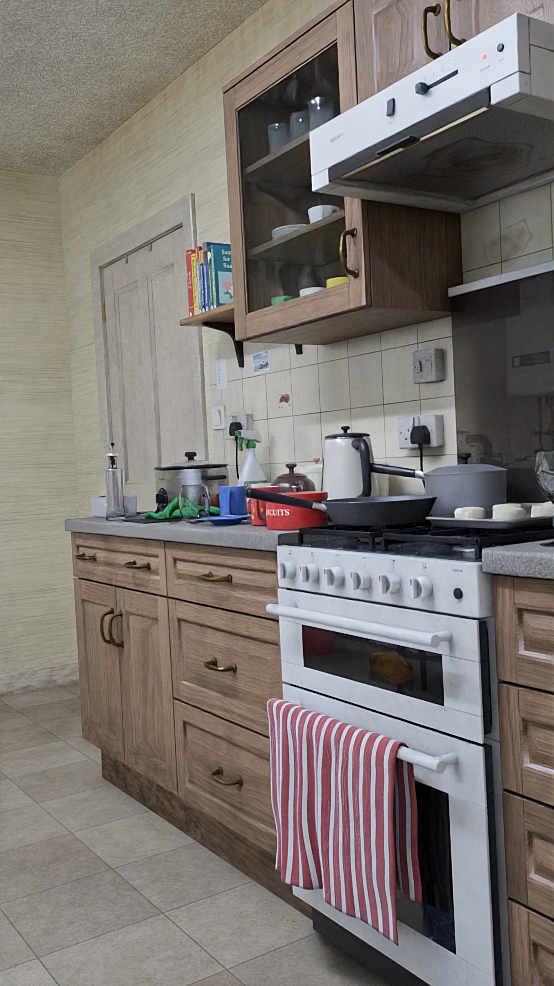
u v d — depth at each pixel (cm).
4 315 439.7
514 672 145.2
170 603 247.6
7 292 440.5
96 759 335.4
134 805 287.7
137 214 381.9
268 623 206.2
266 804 212.0
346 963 192.2
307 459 288.8
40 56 323.4
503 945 152.5
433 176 198.9
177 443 367.7
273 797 192.3
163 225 359.5
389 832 158.4
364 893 165.7
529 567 138.8
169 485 301.7
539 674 140.9
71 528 302.1
